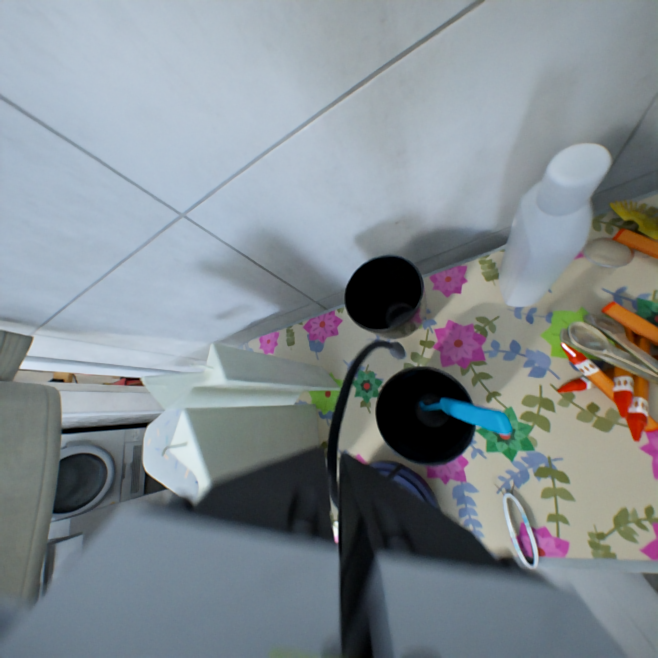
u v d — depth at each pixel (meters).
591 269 0.252
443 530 0.063
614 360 0.202
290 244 0.294
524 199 0.178
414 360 0.316
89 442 1.627
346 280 0.392
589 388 0.230
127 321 0.401
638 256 0.236
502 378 0.268
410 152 0.207
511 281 0.237
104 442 1.720
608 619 0.222
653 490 0.200
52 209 0.202
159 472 0.498
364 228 0.287
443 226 0.305
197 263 0.298
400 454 0.208
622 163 0.250
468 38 0.143
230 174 0.201
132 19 0.117
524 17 0.138
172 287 0.334
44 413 0.342
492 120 0.191
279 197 0.230
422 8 0.129
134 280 0.307
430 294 0.324
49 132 0.153
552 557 0.220
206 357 0.644
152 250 0.265
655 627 0.208
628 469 0.209
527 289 0.226
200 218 0.237
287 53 0.138
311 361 0.386
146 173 0.188
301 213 0.252
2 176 0.171
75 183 0.186
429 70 0.156
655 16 0.144
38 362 0.473
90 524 1.086
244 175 0.204
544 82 0.171
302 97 0.160
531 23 0.140
